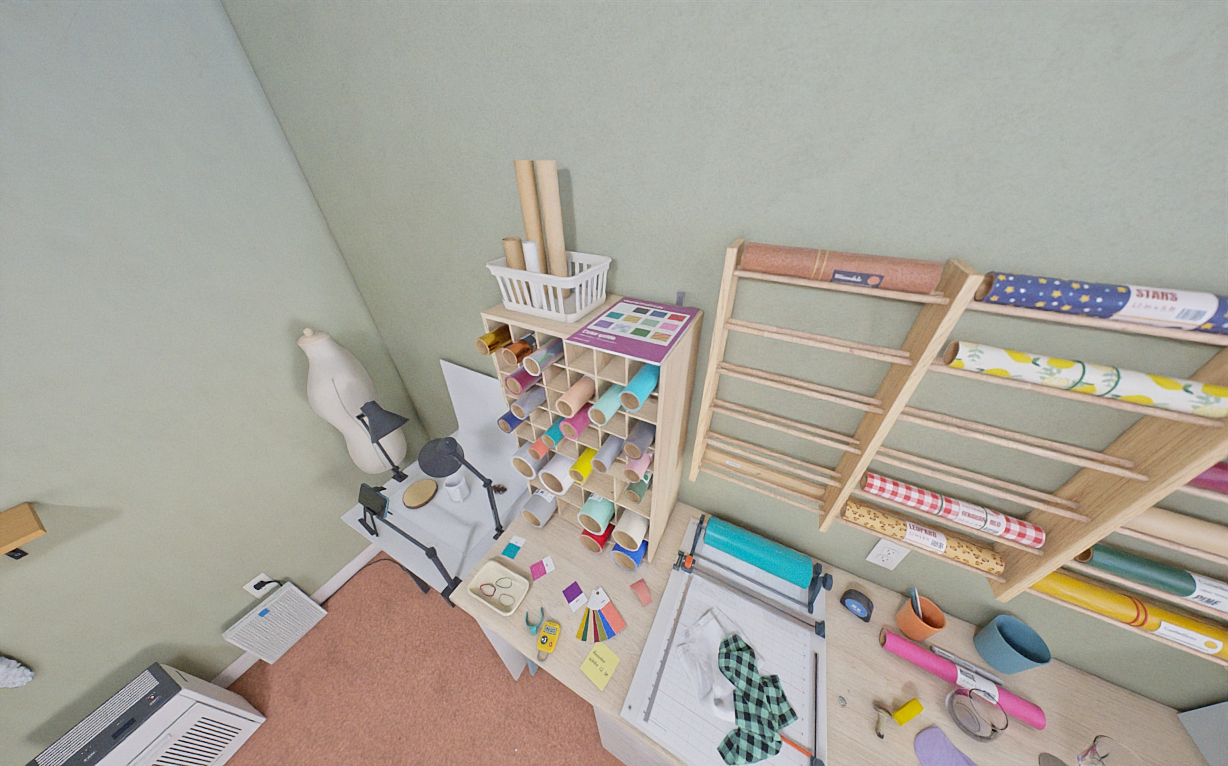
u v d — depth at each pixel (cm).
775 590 96.7
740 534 99.9
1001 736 73.6
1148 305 42.7
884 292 54.9
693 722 73.9
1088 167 44.9
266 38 100.3
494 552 106.8
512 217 92.6
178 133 100.3
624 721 75.0
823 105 53.5
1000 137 47.0
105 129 90.0
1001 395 62.3
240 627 137.3
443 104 84.5
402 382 182.9
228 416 125.1
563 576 100.9
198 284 110.9
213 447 123.5
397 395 182.2
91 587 106.7
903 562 91.8
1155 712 77.1
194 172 104.6
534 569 102.3
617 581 99.8
